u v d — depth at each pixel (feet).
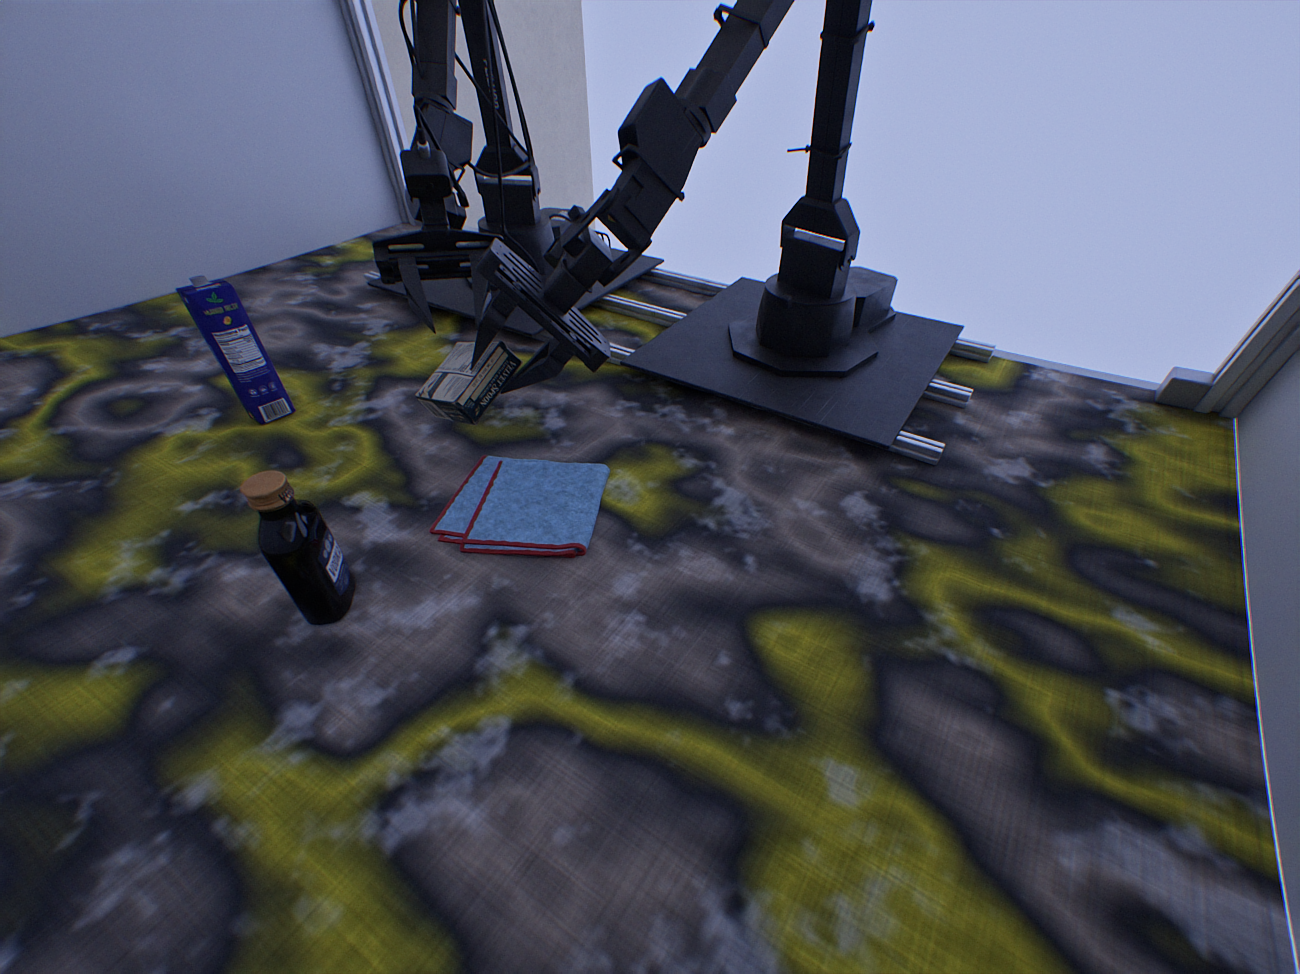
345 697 1.568
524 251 3.225
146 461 2.317
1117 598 1.807
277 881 1.257
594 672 1.623
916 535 2.008
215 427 2.490
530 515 2.042
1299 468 1.885
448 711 1.538
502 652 1.671
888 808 1.358
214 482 2.225
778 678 1.607
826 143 2.232
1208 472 2.245
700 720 1.518
